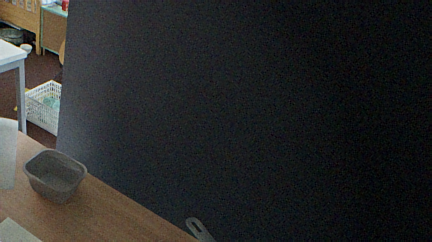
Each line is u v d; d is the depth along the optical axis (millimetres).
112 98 519
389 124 301
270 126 376
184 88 421
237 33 340
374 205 352
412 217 335
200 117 431
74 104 592
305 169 379
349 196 364
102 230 450
